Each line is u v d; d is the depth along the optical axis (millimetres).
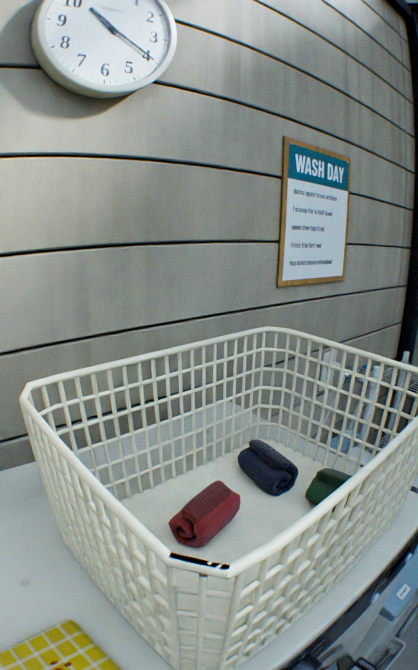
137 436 683
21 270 558
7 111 464
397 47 1087
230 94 708
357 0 882
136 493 533
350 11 873
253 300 902
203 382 568
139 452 515
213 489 464
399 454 329
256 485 557
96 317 666
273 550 201
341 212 1034
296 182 887
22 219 537
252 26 684
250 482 564
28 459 640
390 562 412
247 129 761
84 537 333
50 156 546
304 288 1014
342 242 1069
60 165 549
